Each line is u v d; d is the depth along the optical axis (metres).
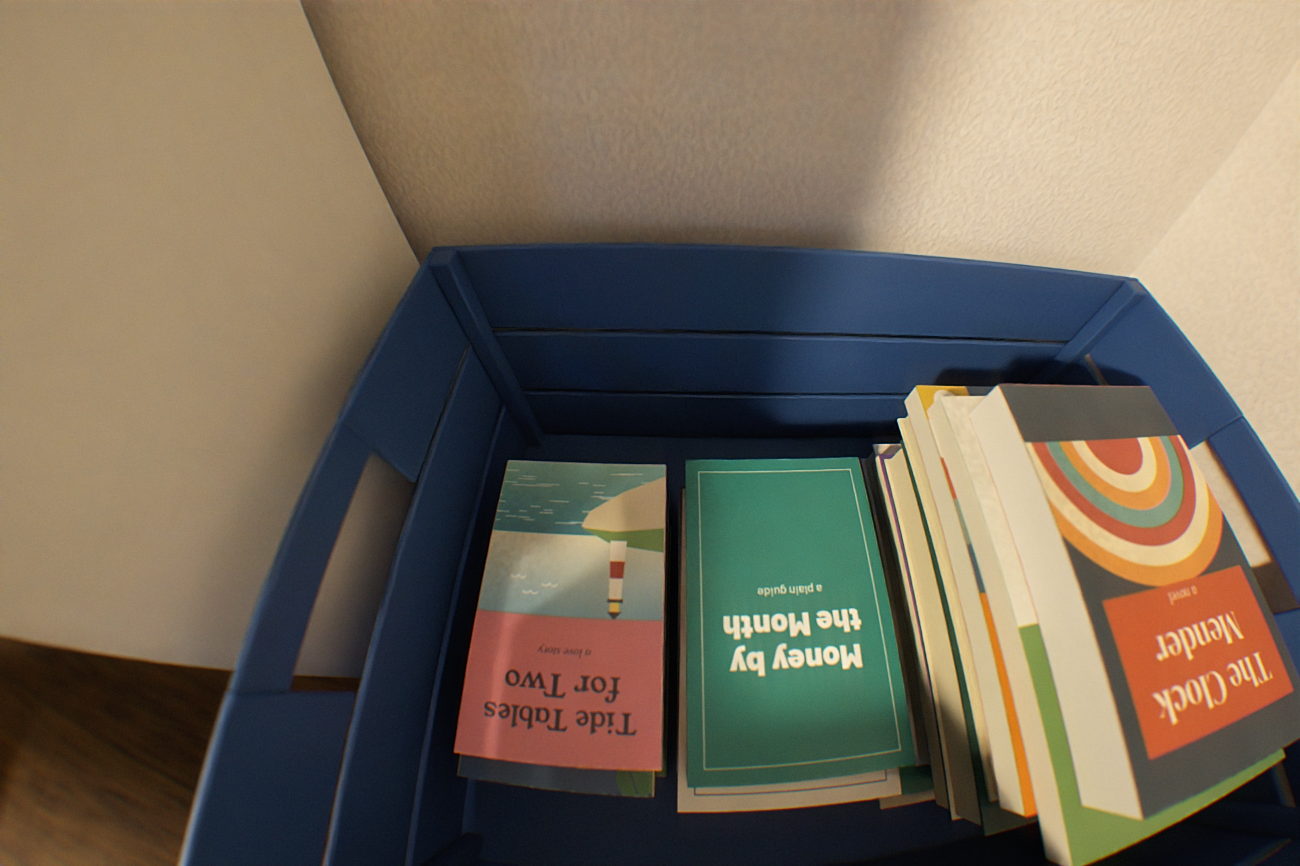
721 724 0.196
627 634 0.217
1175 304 0.247
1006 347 0.306
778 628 0.229
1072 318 0.277
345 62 0.186
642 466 0.283
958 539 0.205
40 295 0.071
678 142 0.234
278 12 0.138
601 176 0.252
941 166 0.235
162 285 0.111
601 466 0.282
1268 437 0.175
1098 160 0.217
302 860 0.095
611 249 0.239
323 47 0.178
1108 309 0.259
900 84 0.200
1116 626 0.127
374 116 0.213
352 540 0.216
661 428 0.404
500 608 0.221
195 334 0.126
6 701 0.187
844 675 0.211
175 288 0.116
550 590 0.230
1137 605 0.131
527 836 0.212
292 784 0.103
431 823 0.177
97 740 0.201
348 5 0.163
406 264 0.272
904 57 0.188
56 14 0.059
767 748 0.188
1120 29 0.156
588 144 0.235
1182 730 0.098
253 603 0.144
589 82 0.206
